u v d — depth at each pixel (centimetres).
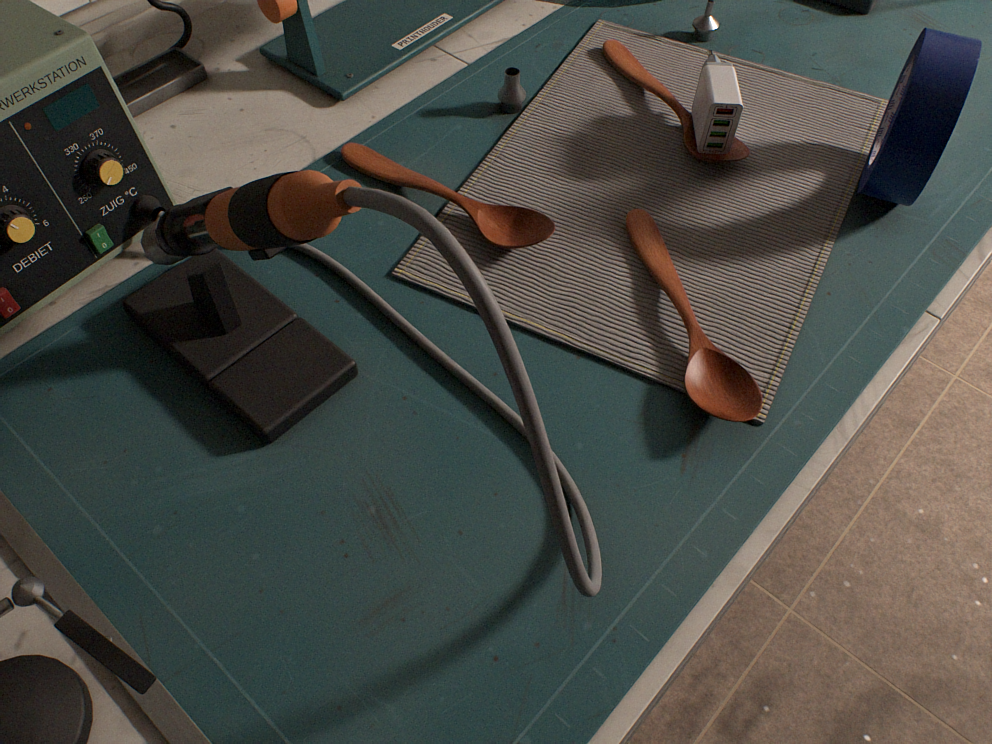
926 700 117.7
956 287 57.7
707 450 49.4
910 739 114.6
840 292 57.0
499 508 47.1
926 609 125.7
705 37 74.9
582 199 62.2
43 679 40.1
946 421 146.2
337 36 74.2
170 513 46.8
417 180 61.9
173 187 63.8
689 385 50.8
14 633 43.0
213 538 45.9
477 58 74.2
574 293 56.5
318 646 42.3
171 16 77.4
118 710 40.7
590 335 54.3
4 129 49.8
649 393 51.9
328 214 30.8
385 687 41.1
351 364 51.3
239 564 45.0
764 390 51.7
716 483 48.0
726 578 44.9
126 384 52.2
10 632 43.0
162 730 39.8
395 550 45.5
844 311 56.0
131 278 57.6
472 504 47.2
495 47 75.3
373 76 70.7
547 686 41.2
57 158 53.0
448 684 41.2
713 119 61.2
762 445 49.5
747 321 55.0
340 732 39.9
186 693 40.9
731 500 47.4
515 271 57.7
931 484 138.6
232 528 46.3
